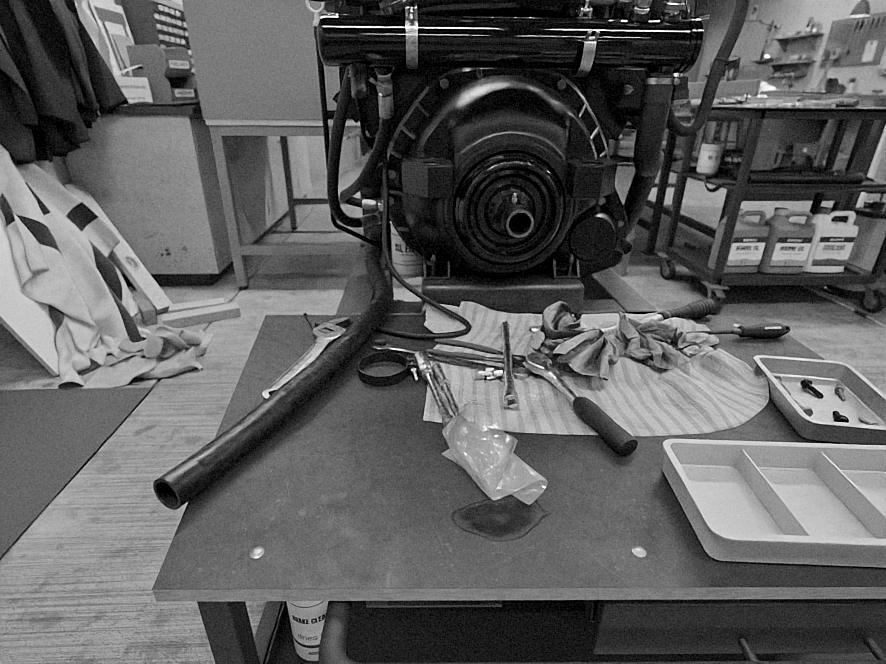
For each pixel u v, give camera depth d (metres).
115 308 1.872
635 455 0.666
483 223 0.974
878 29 5.791
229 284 2.554
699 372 0.862
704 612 0.531
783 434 0.711
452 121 0.940
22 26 1.752
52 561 1.040
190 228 2.394
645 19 0.819
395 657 0.681
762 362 0.851
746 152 1.985
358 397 0.789
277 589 0.483
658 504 0.587
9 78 1.746
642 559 0.517
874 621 0.541
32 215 1.805
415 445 0.682
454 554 0.520
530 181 0.941
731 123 8.535
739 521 0.559
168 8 2.895
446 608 0.746
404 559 0.514
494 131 0.926
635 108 1.080
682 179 2.475
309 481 0.617
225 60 2.041
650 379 0.815
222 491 0.600
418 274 1.296
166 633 0.903
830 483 0.605
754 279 2.213
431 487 0.609
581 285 1.070
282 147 3.351
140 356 1.799
